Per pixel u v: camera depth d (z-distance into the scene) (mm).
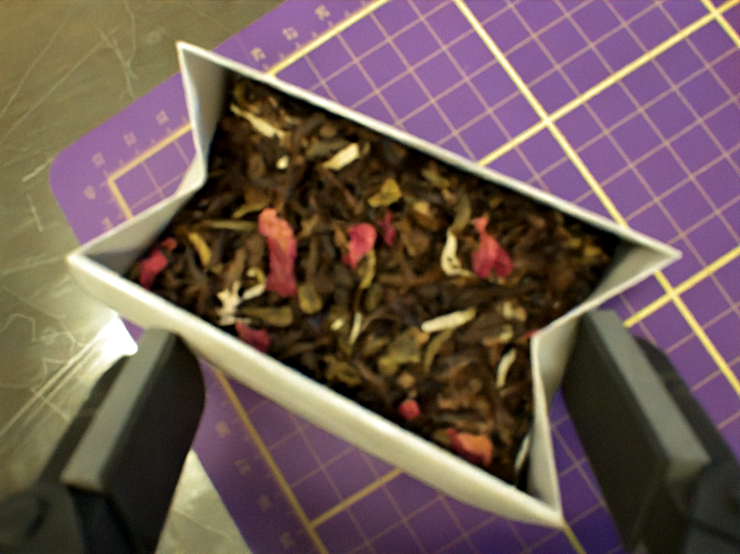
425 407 105
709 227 122
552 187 127
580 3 131
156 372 90
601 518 118
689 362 120
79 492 73
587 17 131
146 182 136
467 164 92
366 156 112
